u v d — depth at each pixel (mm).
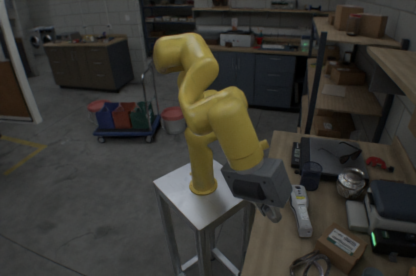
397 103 1347
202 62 597
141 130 2965
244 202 1041
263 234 867
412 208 762
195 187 1054
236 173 524
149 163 2684
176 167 2620
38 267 1614
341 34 1520
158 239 1868
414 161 1076
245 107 468
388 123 1449
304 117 2359
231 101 457
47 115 3755
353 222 864
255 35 3851
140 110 3099
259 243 836
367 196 912
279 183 490
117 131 2952
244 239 1233
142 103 3161
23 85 2072
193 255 1752
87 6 4354
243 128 454
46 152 2874
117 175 2516
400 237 760
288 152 1291
